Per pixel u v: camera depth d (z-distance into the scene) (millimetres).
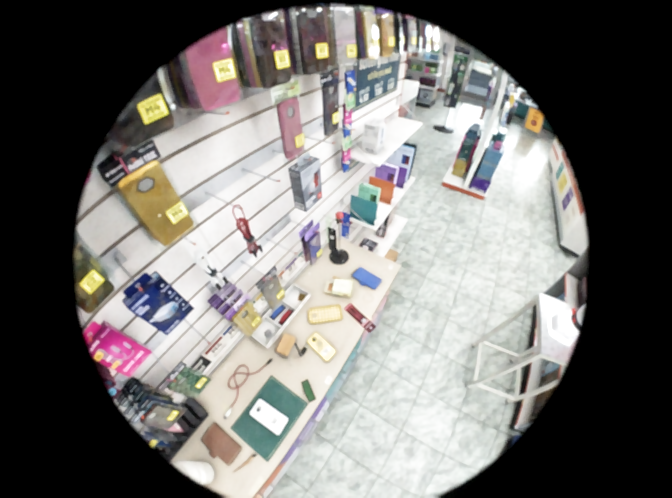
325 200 1157
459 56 3387
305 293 1175
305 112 761
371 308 1116
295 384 909
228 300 703
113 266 447
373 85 1036
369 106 1110
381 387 1638
